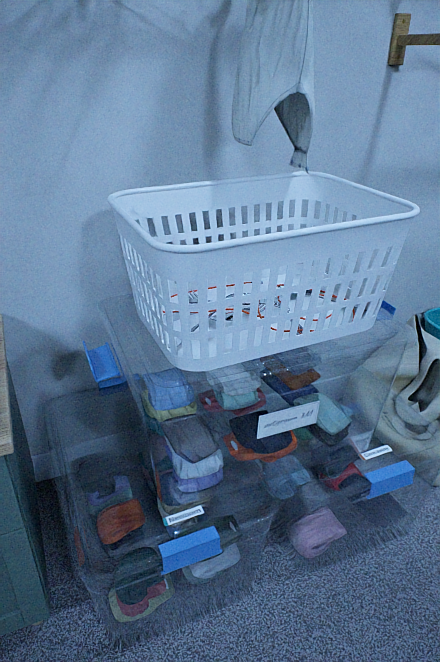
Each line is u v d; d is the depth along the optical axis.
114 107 0.999
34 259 1.077
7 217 1.017
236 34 1.023
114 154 1.040
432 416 1.471
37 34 0.895
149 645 0.977
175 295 1.027
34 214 1.035
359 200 0.954
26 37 0.891
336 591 1.074
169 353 0.804
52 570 1.117
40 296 1.120
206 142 1.103
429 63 1.225
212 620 1.020
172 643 0.980
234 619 1.021
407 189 1.380
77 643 0.980
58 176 1.018
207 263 0.683
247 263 0.711
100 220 1.093
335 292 1.044
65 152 1.003
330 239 0.752
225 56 1.035
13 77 0.911
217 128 1.098
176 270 0.683
